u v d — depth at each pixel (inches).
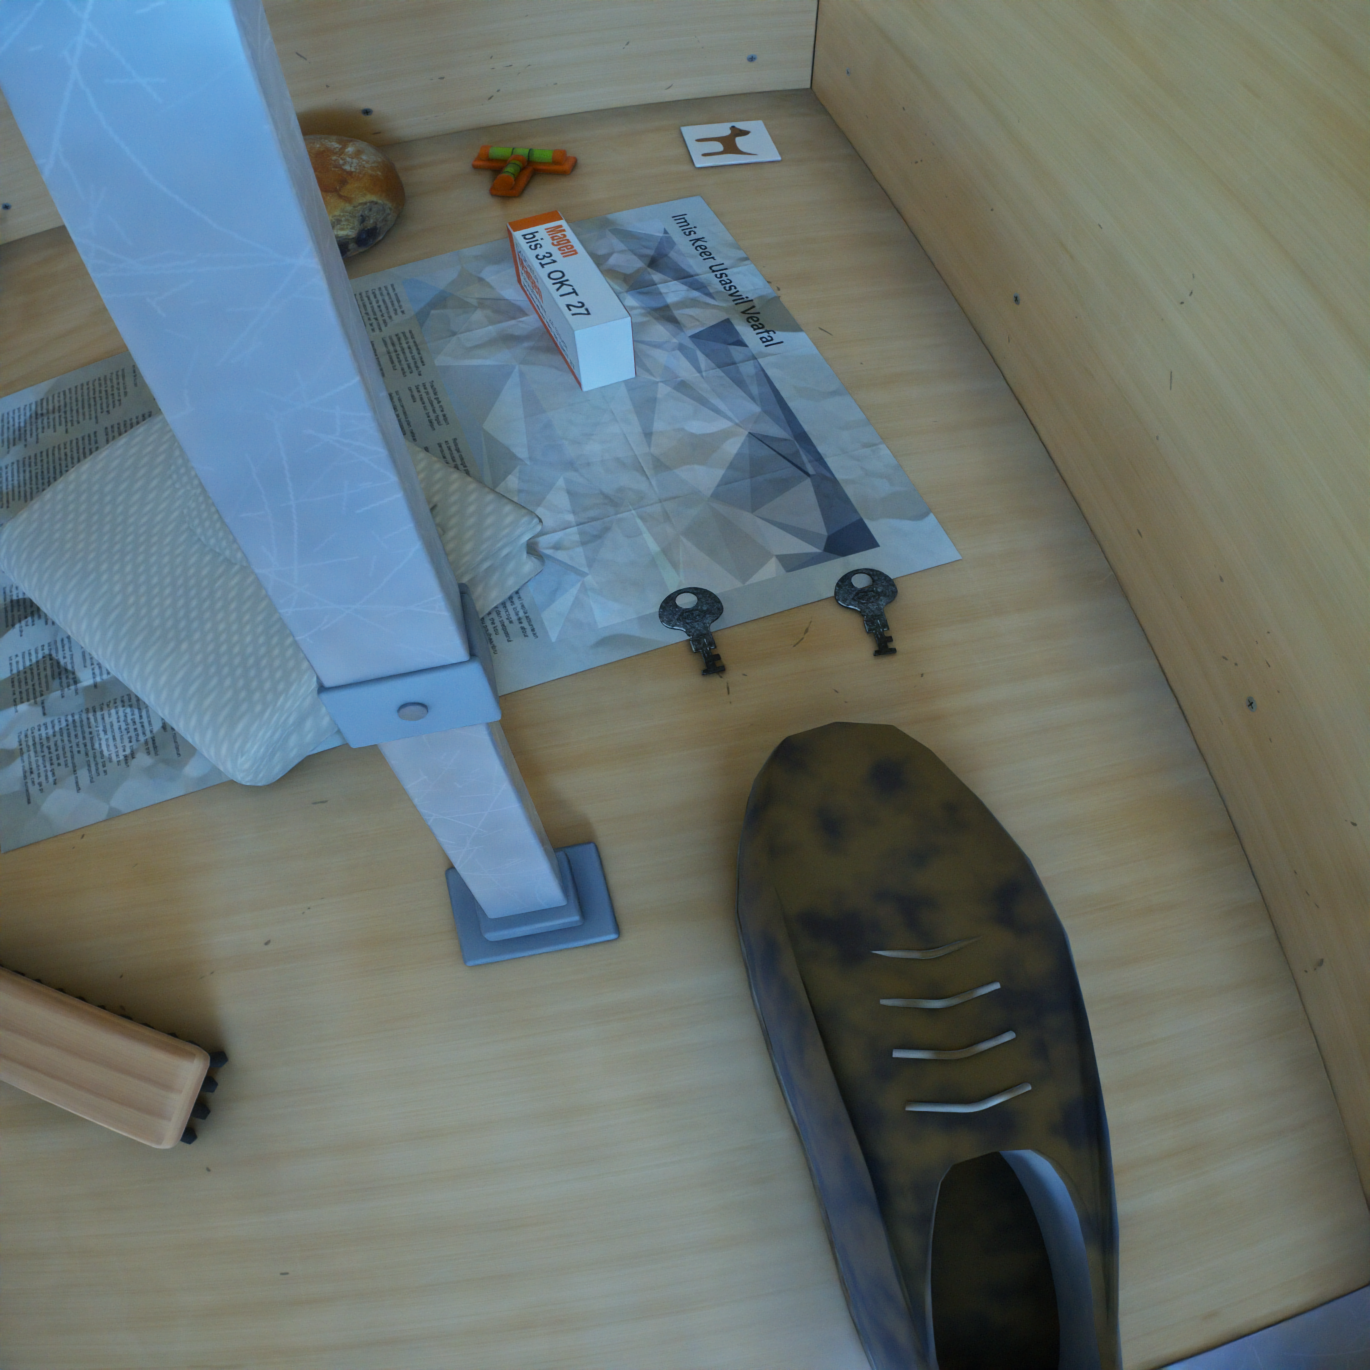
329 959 15.04
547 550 17.95
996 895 12.50
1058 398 17.84
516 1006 14.75
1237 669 14.72
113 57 4.19
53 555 16.29
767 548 17.91
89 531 16.51
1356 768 12.39
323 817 15.99
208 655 15.54
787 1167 13.72
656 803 16.04
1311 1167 13.34
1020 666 16.94
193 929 15.22
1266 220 10.92
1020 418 19.17
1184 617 15.85
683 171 22.54
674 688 16.85
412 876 15.59
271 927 15.25
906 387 19.50
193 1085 13.12
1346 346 10.44
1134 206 13.49
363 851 15.76
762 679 16.90
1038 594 17.52
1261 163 10.55
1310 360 11.14
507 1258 13.19
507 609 17.47
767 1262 13.14
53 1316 12.52
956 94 17.23
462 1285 13.01
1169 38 11.03
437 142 23.36
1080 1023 11.40
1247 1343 12.16
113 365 20.29
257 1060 14.38
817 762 13.85
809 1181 13.63
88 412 19.72
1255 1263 12.77
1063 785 16.06
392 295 20.81
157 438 17.32
